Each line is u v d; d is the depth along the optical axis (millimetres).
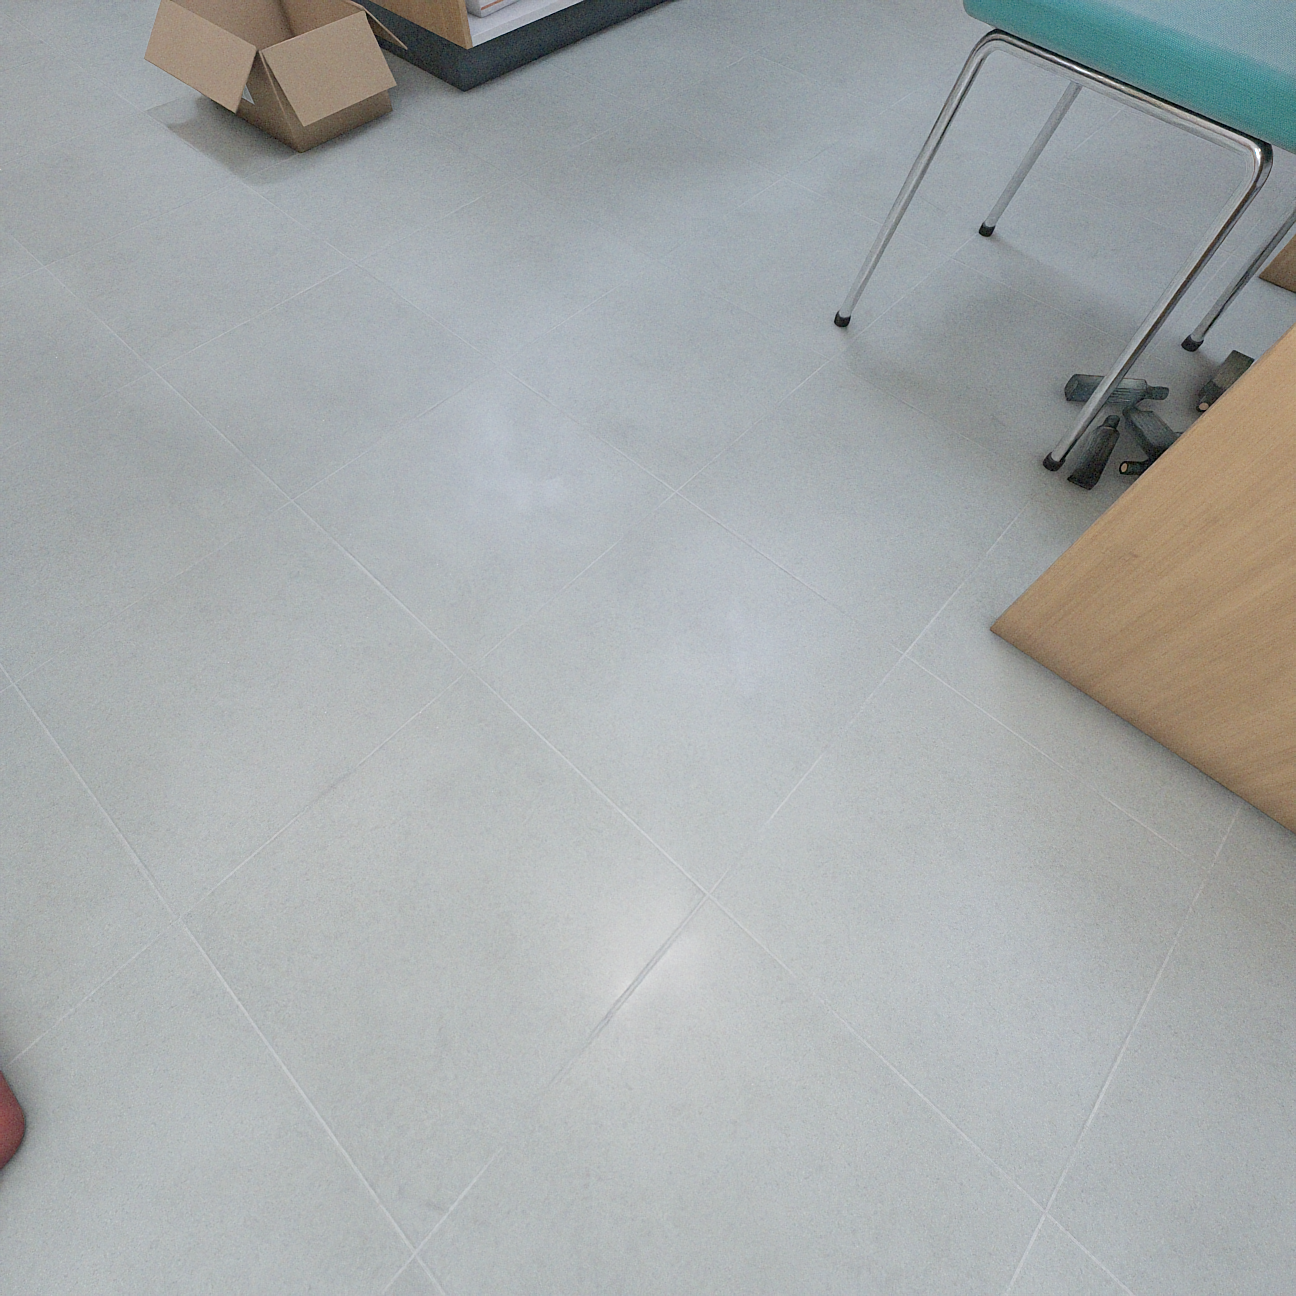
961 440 1021
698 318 1147
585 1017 647
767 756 776
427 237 1244
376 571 889
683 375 1079
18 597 860
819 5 1760
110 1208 573
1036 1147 605
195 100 1469
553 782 757
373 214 1276
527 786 754
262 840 721
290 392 1045
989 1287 559
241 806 738
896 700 813
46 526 915
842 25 1705
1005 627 838
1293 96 605
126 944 671
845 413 1044
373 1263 560
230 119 1433
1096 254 1255
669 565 902
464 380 1065
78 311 1128
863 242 1260
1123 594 691
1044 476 989
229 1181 584
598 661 831
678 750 778
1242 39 637
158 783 749
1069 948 684
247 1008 646
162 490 948
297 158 1365
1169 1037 648
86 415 1014
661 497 957
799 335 1130
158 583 874
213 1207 575
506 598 872
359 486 958
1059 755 783
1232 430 526
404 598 870
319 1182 584
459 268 1201
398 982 659
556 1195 583
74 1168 586
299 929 680
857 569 904
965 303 1179
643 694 811
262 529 918
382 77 1369
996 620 857
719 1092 620
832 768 771
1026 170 1158
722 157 1395
